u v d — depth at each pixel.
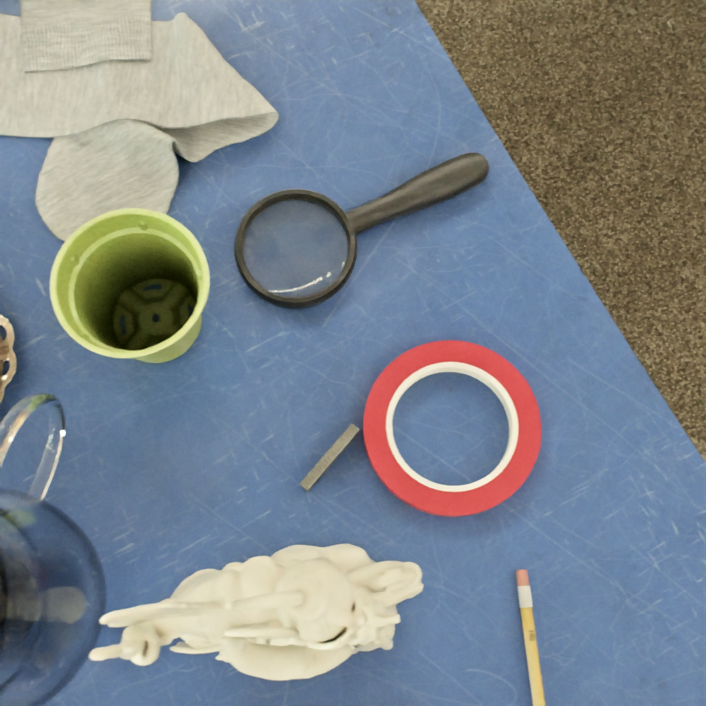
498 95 1.719
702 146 1.691
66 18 0.718
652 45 1.737
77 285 0.607
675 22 1.747
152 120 0.683
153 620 0.394
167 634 0.413
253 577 0.388
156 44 0.712
